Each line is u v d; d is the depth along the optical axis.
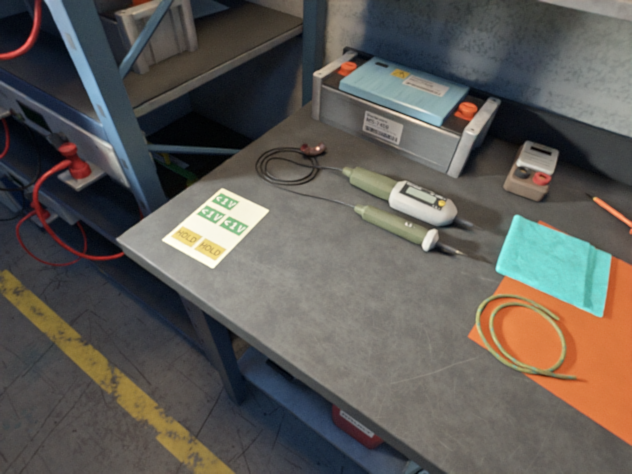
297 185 0.698
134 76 0.696
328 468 1.167
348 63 0.793
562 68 0.713
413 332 0.513
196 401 1.279
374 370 0.477
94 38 0.491
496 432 0.435
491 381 0.474
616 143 0.706
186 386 1.310
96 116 0.607
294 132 0.809
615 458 0.423
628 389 0.474
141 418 1.237
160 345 1.403
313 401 1.103
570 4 0.499
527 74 0.752
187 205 0.653
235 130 1.350
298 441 1.213
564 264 0.590
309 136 0.801
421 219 0.644
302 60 0.960
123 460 1.158
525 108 0.759
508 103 0.771
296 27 0.886
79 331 1.425
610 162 0.732
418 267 0.586
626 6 0.470
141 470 1.143
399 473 0.993
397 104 0.706
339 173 0.726
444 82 0.759
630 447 0.431
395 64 0.801
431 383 0.469
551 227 0.654
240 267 0.572
